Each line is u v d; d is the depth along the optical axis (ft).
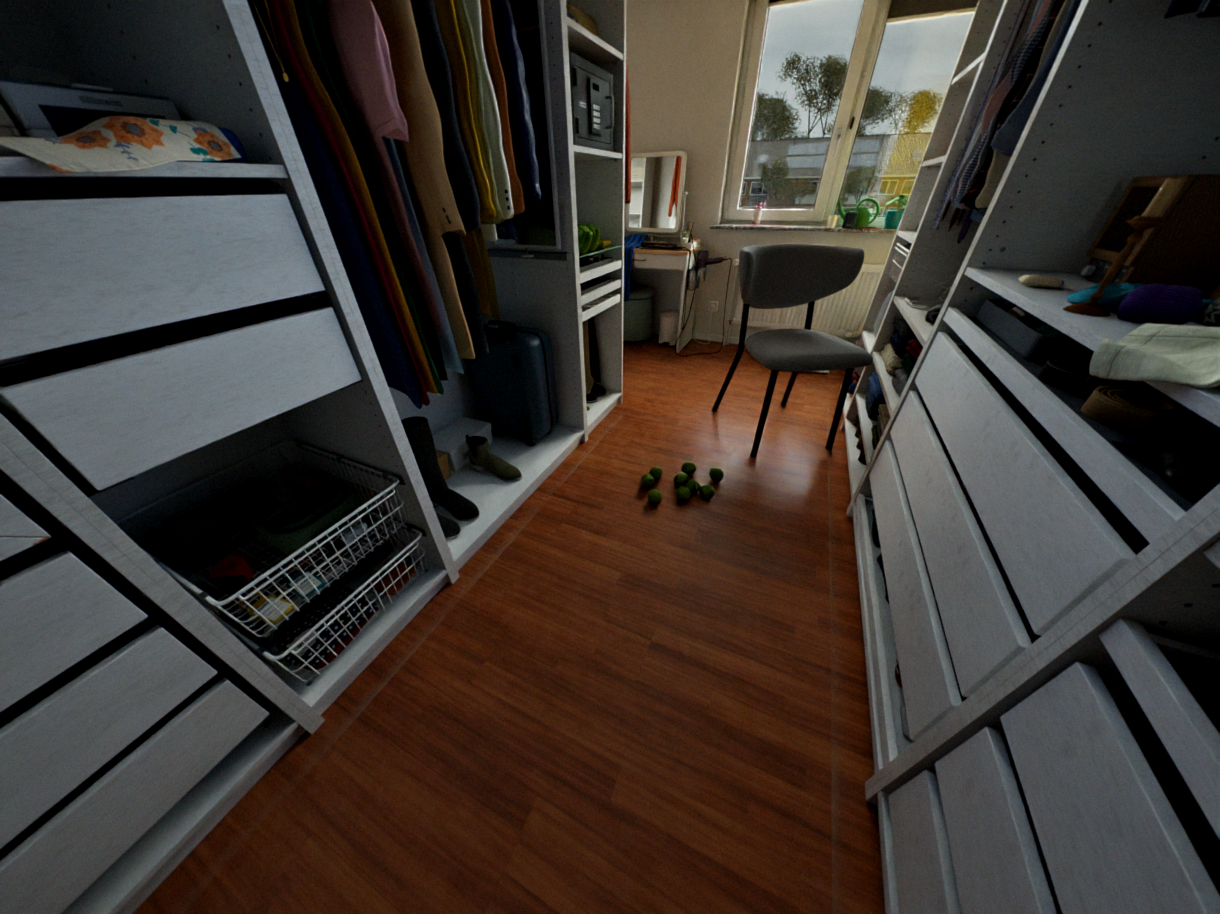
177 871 2.464
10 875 1.773
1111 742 1.266
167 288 1.838
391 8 2.558
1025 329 2.637
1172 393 1.358
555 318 5.661
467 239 3.834
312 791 2.813
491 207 3.539
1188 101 2.466
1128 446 1.631
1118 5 2.393
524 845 2.570
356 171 2.795
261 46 1.912
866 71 7.457
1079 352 2.419
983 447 2.451
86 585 1.808
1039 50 3.284
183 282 1.883
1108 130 2.667
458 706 3.287
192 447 2.061
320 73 2.615
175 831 2.437
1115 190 2.794
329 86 2.623
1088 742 1.341
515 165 3.916
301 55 2.475
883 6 6.942
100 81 2.396
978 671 1.982
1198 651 1.245
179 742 2.296
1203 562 1.167
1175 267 2.365
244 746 2.829
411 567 4.029
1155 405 1.852
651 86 8.731
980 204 3.857
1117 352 1.529
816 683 3.403
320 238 2.361
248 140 2.139
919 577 2.843
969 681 2.028
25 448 1.557
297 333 2.390
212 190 2.496
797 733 3.089
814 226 8.884
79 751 1.906
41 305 1.526
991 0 4.815
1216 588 1.187
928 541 2.847
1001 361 2.488
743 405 7.834
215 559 3.254
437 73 2.885
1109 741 1.273
